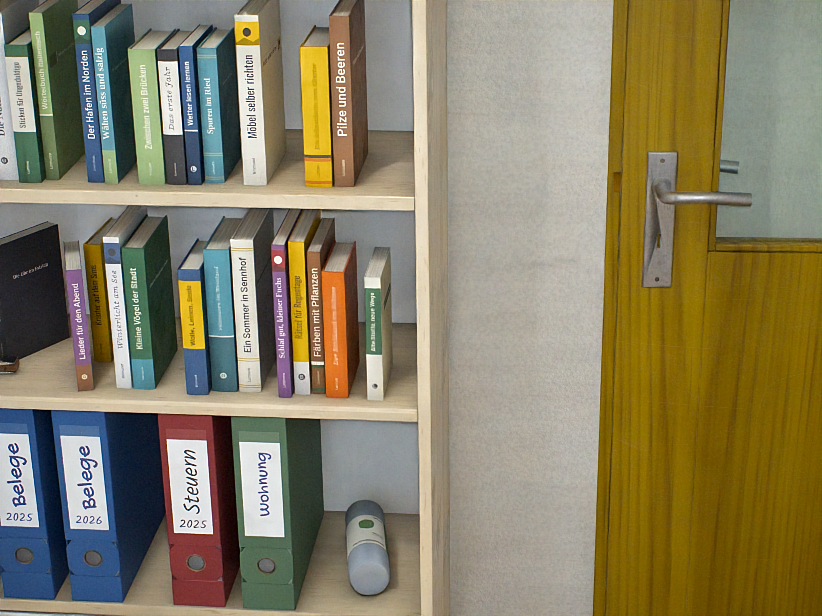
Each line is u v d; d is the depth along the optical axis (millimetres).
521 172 2440
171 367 2387
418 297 2179
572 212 2456
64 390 2320
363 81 2237
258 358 2286
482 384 2583
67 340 2483
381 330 2234
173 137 2161
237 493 2334
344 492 2657
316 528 2586
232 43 2220
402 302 2516
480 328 2545
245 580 2410
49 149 2196
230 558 2442
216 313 2261
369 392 2273
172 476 2334
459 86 2398
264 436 2293
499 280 2511
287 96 2406
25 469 2354
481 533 2688
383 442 2614
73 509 2372
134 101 2149
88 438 2323
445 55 2331
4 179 2218
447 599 2651
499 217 2471
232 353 2285
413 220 2461
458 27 2364
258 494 2331
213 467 2321
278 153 2260
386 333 2294
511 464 2633
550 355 2551
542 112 2401
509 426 2607
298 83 2396
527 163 2433
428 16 2057
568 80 2378
